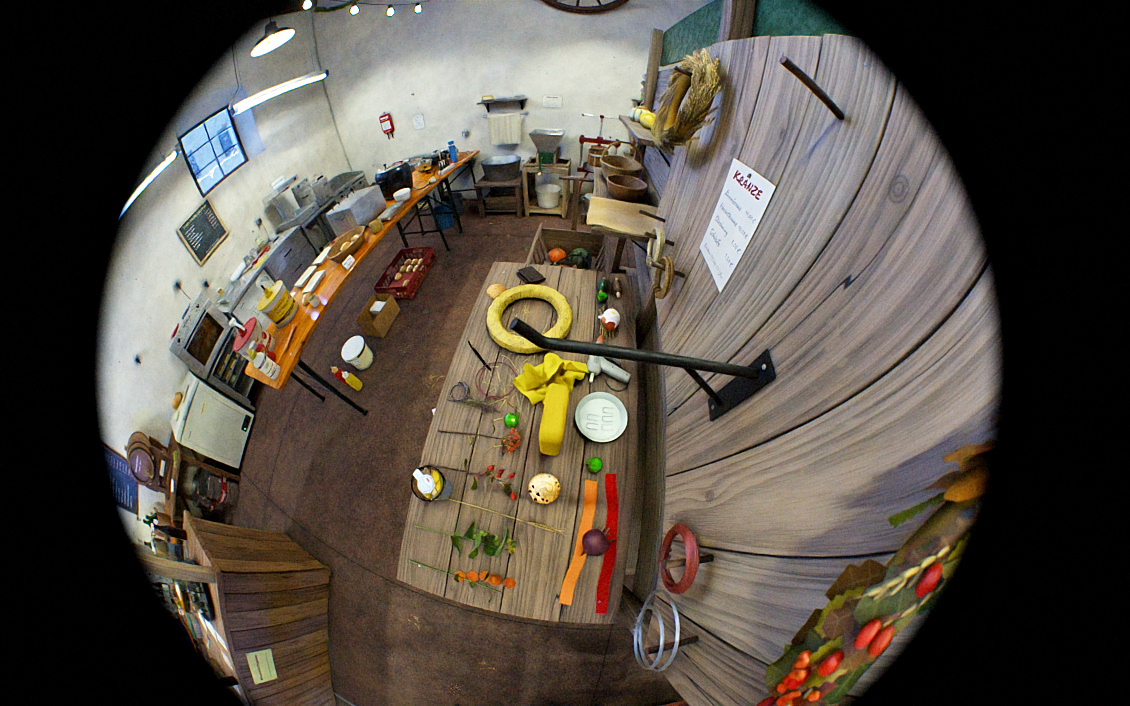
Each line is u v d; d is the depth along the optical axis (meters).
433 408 1.608
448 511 0.602
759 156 0.210
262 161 0.984
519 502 0.622
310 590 0.720
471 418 0.737
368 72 1.161
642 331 1.060
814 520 0.125
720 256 0.369
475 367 0.822
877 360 0.091
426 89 1.609
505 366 0.824
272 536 0.834
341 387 1.668
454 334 1.904
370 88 1.389
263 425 1.440
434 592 0.480
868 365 0.101
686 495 0.398
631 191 0.959
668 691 0.605
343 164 2.260
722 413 0.337
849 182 0.082
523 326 0.261
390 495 1.308
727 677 0.097
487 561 0.539
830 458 0.130
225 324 1.044
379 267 2.399
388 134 2.070
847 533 0.082
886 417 0.076
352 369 1.750
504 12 0.797
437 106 1.845
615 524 0.589
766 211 0.230
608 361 0.801
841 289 0.130
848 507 0.092
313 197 1.690
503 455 0.685
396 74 1.320
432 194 3.019
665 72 0.592
